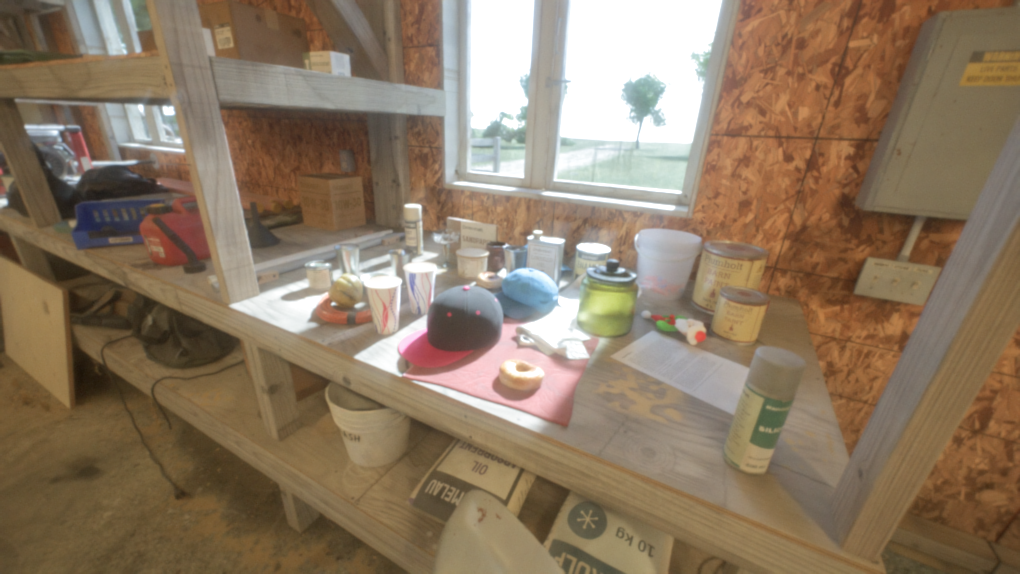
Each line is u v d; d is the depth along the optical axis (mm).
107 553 1479
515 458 767
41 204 1814
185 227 1407
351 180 1960
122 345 1938
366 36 1639
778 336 1091
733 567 704
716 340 1057
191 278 1323
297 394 1588
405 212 1556
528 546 631
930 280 1143
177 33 911
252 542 1537
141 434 1976
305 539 1556
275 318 1081
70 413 2153
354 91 1345
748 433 622
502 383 843
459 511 721
